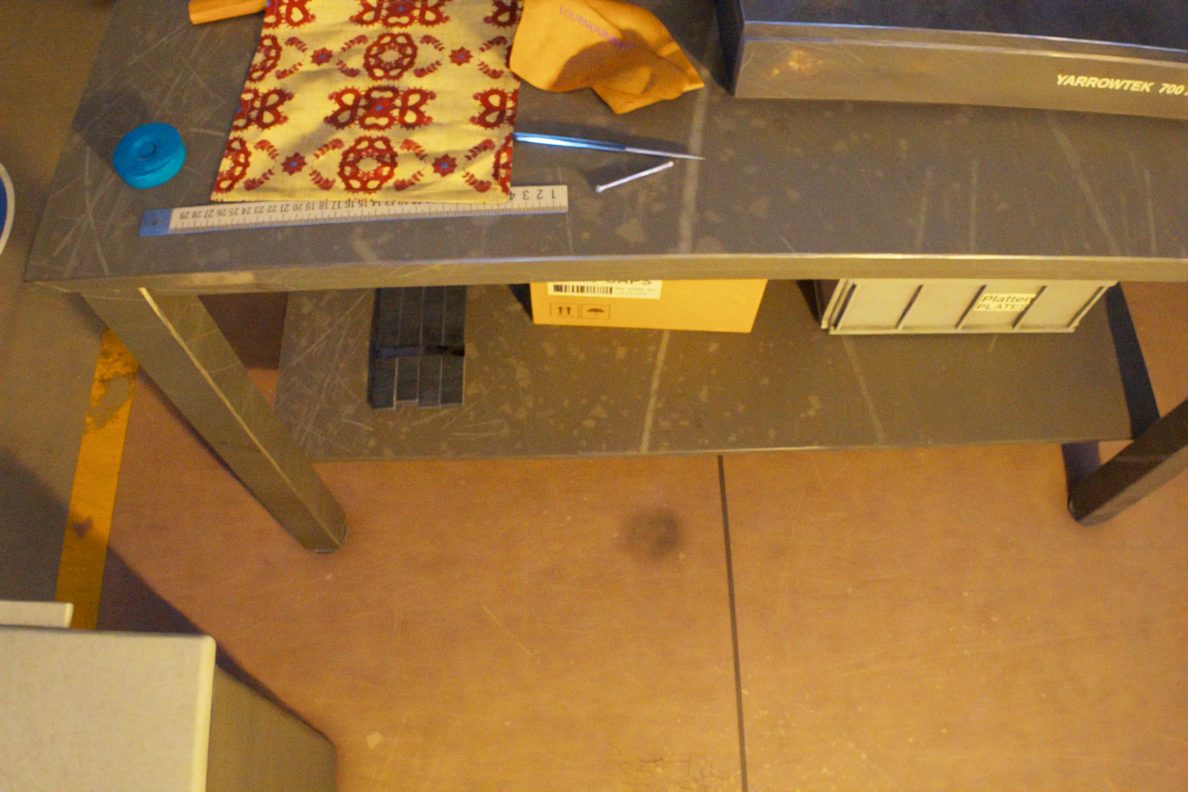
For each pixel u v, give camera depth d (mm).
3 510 1419
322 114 725
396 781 1249
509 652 1329
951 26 654
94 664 732
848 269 736
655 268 678
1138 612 1333
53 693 720
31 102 1811
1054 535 1392
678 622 1346
